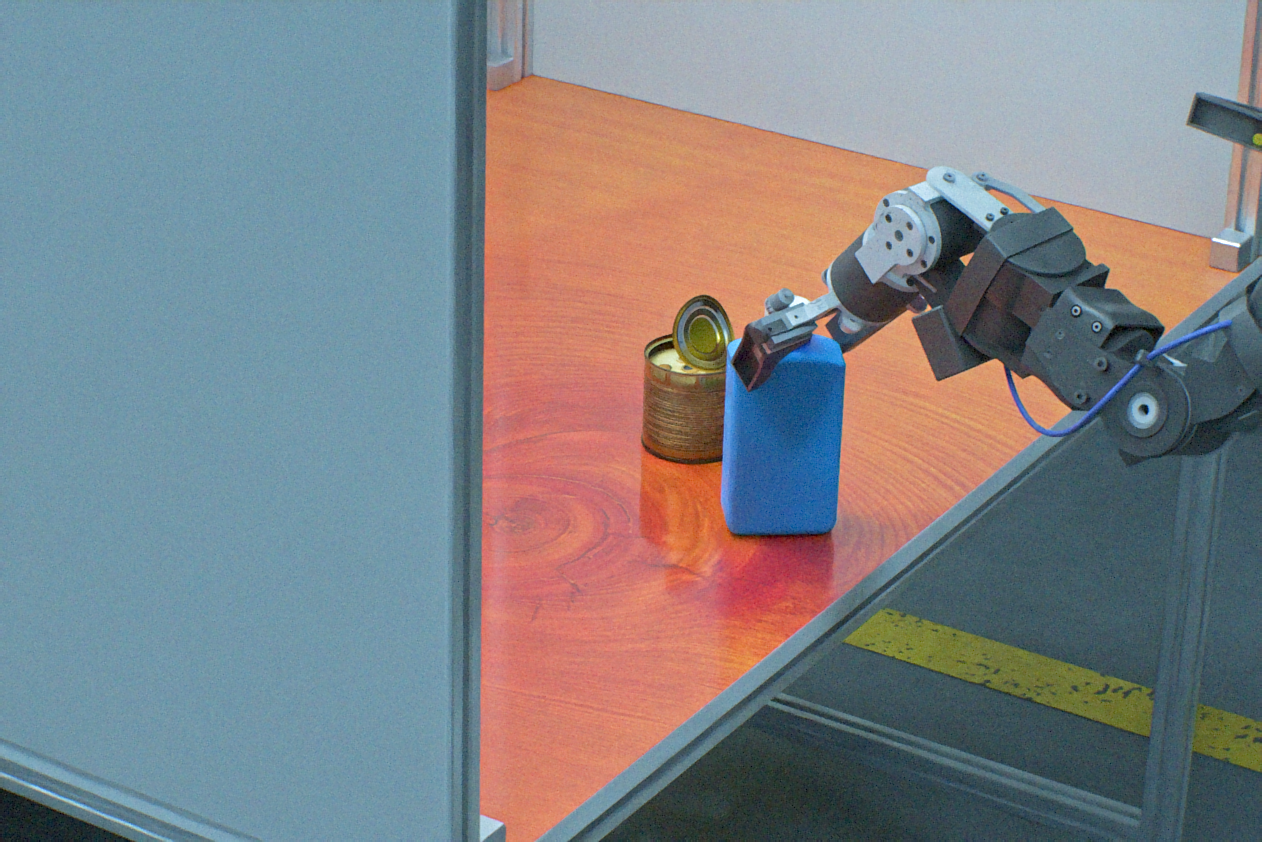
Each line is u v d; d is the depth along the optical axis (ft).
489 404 8.586
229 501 6.434
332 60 5.910
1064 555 13.561
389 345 6.076
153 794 6.854
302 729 6.551
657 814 11.743
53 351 6.546
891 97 10.119
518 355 8.859
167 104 6.155
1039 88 9.837
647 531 7.980
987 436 8.491
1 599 6.890
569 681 7.336
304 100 5.977
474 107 5.884
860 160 10.197
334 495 6.281
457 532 6.195
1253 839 11.673
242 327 6.253
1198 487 9.897
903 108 10.111
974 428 8.531
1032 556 13.547
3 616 6.905
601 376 8.754
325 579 6.371
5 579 6.861
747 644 7.503
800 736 11.011
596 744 7.101
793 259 9.489
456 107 5.830
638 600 7.674
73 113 6.290
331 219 6.042
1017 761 12.117
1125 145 9.752
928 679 12.636
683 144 10.279
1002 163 9.995
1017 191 7.339
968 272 7.143
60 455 6.641
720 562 7.849
